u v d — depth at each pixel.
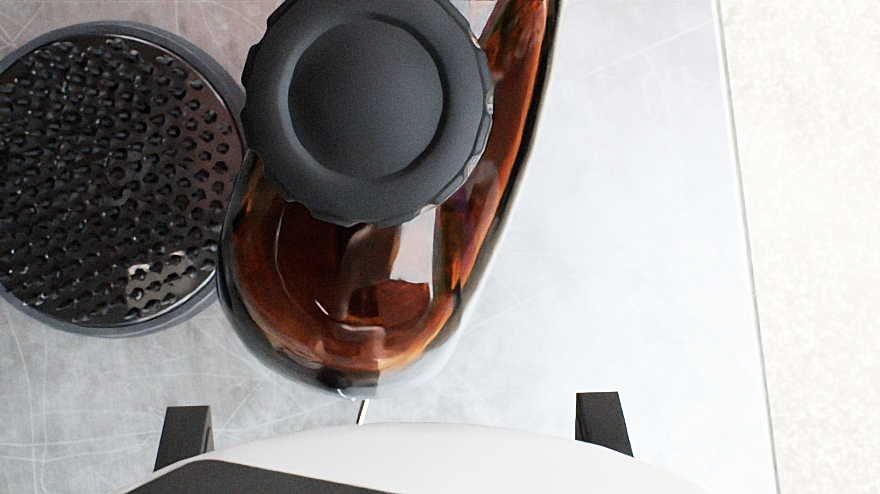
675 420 0.425
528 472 0.128
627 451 0.157
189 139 0.411
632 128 0.421
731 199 0.421
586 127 0.422
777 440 1.275
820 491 1.276
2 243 0.416
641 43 0.420
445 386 0.427
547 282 0.425
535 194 0.423
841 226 1.264
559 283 0.424
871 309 1.267
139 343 0.430
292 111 0.212
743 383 0.424
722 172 0.421
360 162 0.211
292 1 0.212
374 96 0.210
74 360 0.431
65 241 0.415
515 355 0.426
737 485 0.426
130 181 0.413
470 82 0.211
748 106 1.261
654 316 0.424
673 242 0.423
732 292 0.423
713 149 0.421
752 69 1.260
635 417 0.426
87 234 0.415
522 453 0.131
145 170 0.413
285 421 0.429
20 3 0.426
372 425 0.136
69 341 0.430
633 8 0.420
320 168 0.212
